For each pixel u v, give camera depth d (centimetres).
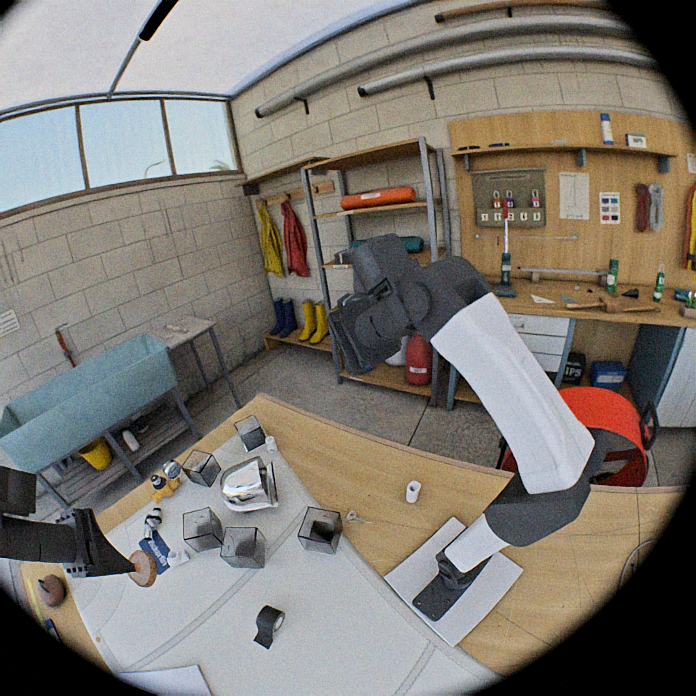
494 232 159.0
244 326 298.7
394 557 41.7
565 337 108.2
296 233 257.9
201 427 203.6
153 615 29.3
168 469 63.4
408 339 211.9
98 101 149.6
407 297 24.7
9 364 118.3
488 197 152.4
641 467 43.2
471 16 103.4
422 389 185.7
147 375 154.9
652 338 87.1
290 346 318.9
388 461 67.4
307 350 301.5
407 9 123.7
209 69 176.7
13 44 44.4
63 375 147.2
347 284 255.6
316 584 38.9
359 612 31.7
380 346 37.4
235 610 33.5
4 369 114.7
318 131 211.3
